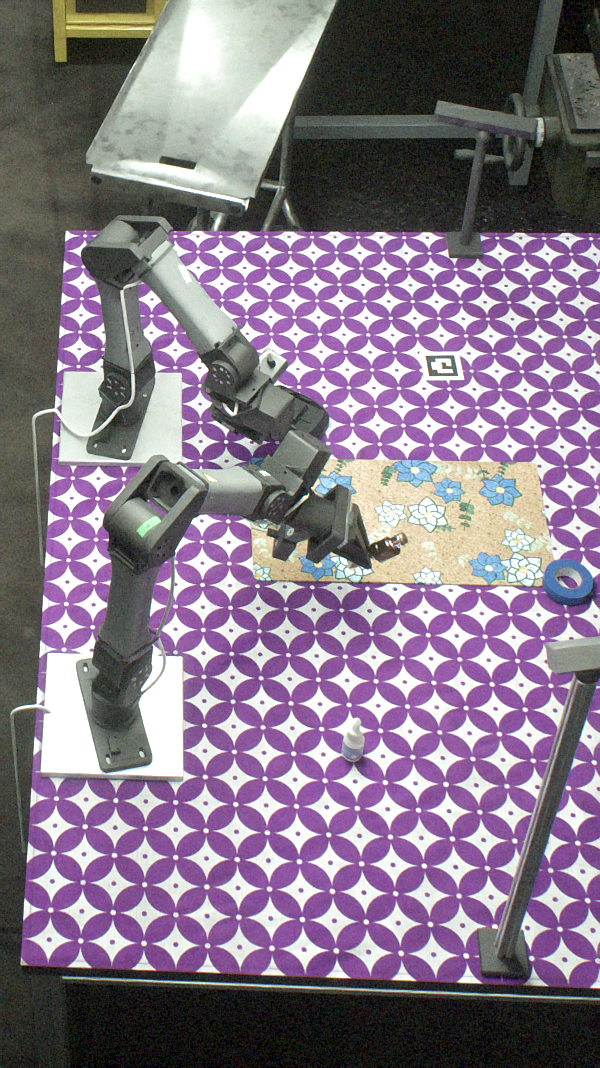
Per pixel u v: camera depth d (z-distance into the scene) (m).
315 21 3.801
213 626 2.739
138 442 2.988
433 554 2.807
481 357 3.099
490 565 2.787
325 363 3.108
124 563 2.394
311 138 4.662
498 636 2.699
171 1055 3.197
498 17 5.281
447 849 2.462
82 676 2.661
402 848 2.467
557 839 2.464
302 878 2.444
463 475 2.914
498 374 3.069
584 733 2.576
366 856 2.461
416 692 2.639
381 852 2.464
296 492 2.566
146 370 2.923
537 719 2.596
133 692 2.544
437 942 2.370
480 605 2.740
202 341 2.719
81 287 3.273
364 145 4.909
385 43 5.223
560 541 2.816
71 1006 3.269
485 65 5.126
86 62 5.236
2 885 3.442
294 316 3.192
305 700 2.639
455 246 3.278
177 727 2.603
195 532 2.867
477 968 2.343
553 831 2.472
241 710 2.633
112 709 2.566
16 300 4.559
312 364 3.108
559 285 3.211
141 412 3.012
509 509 2.861
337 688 2.651
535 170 4.799
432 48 5.194
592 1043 3.172
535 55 4.440
